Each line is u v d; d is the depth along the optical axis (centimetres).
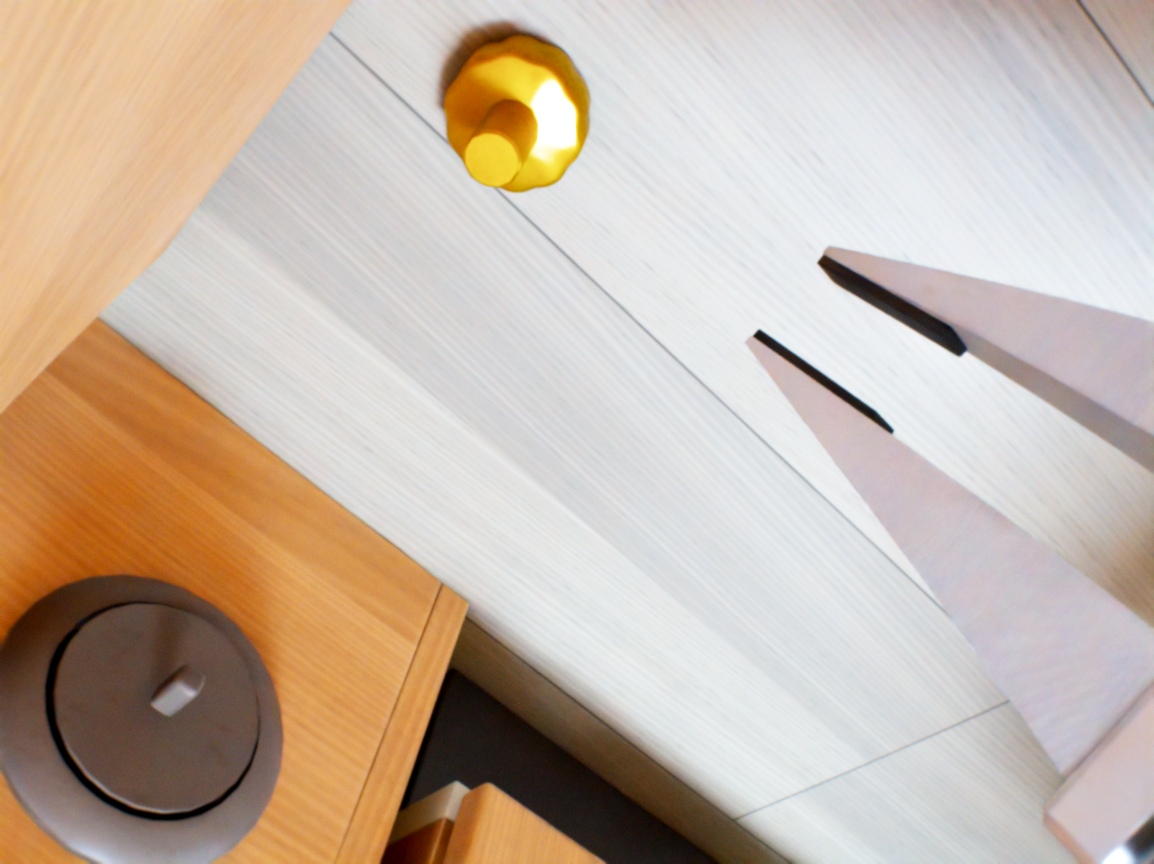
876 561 36.7
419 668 38.2
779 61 27.2
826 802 45.4
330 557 38.1
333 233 32.8
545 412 35.5
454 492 38.5
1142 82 25.6
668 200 30.1
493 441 36.7
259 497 37.3
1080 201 27.9
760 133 28.5
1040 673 11.9
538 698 44.7
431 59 28.9
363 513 40.0
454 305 33.6
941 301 15.7
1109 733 10.8
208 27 15.2
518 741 44.7
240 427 38.5
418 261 32.8
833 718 42.1
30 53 9.2
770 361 17.6
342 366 35.9
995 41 25.9
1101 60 25.5
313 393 36.8
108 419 34.6
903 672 39.8
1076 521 34.2
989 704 40.0
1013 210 28.4
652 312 32.4
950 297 15.6
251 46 19.7
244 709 30.7
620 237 31.1
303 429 38.0
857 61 26.9
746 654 40.8
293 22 21.9
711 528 37.2
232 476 36.9
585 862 36.9
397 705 36.6
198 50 15.8
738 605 39.3
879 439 15.2
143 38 12.5
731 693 42.3
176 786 27.9
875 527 35.9
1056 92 26.3
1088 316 13.8
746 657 40.9
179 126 19.4
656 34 27.4
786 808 46.2
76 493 32.2
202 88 18.5
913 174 28.4
